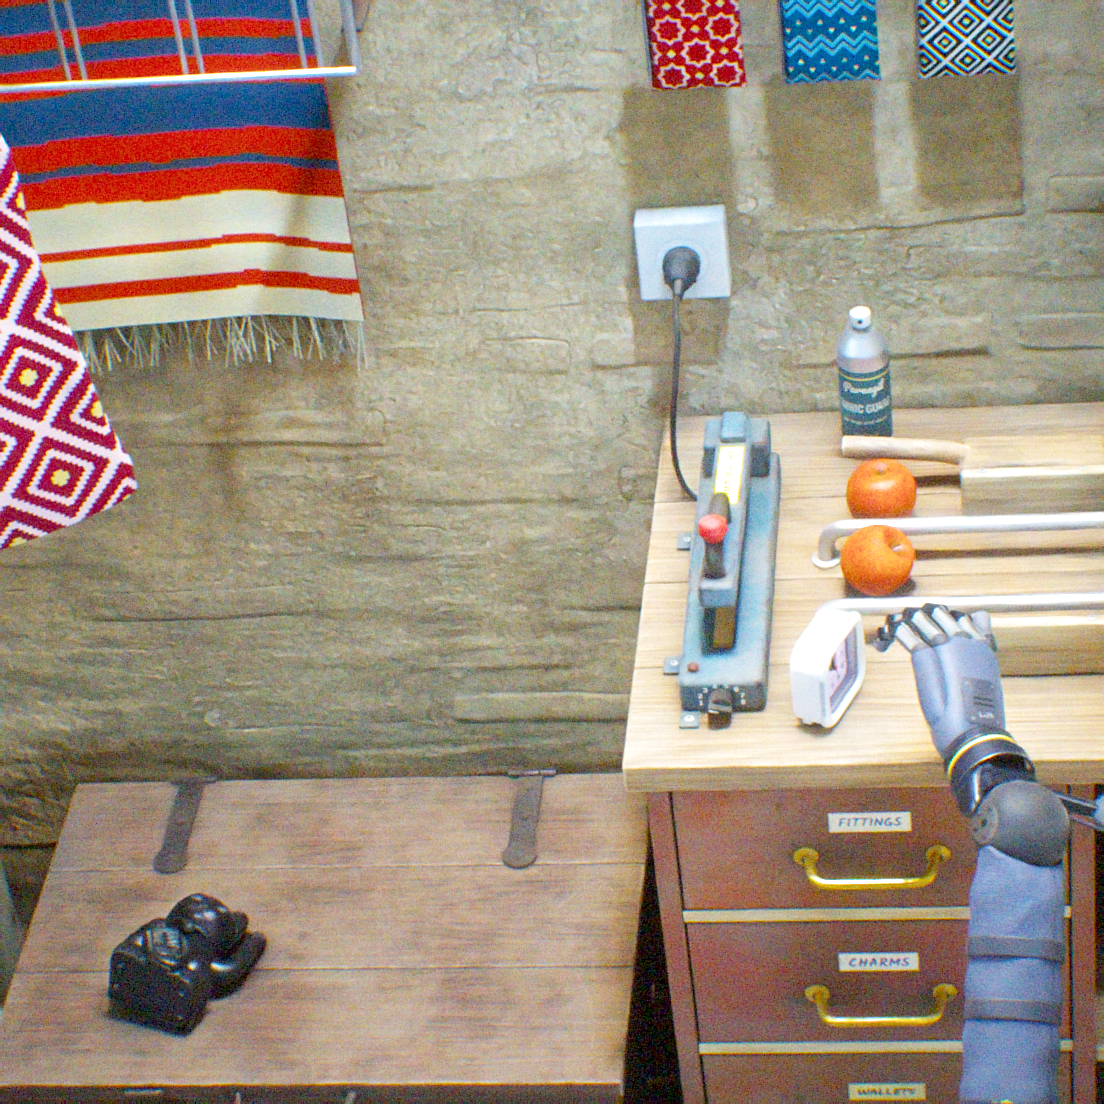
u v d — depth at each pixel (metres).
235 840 3.155
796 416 2.989
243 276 2.959
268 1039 2.920
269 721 3.318
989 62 2.678
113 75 2.833
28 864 3.483
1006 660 2.629
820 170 2.843
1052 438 2.846
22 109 2.861
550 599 3.187
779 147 2.832
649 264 2.884
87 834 3.187
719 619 2.678
